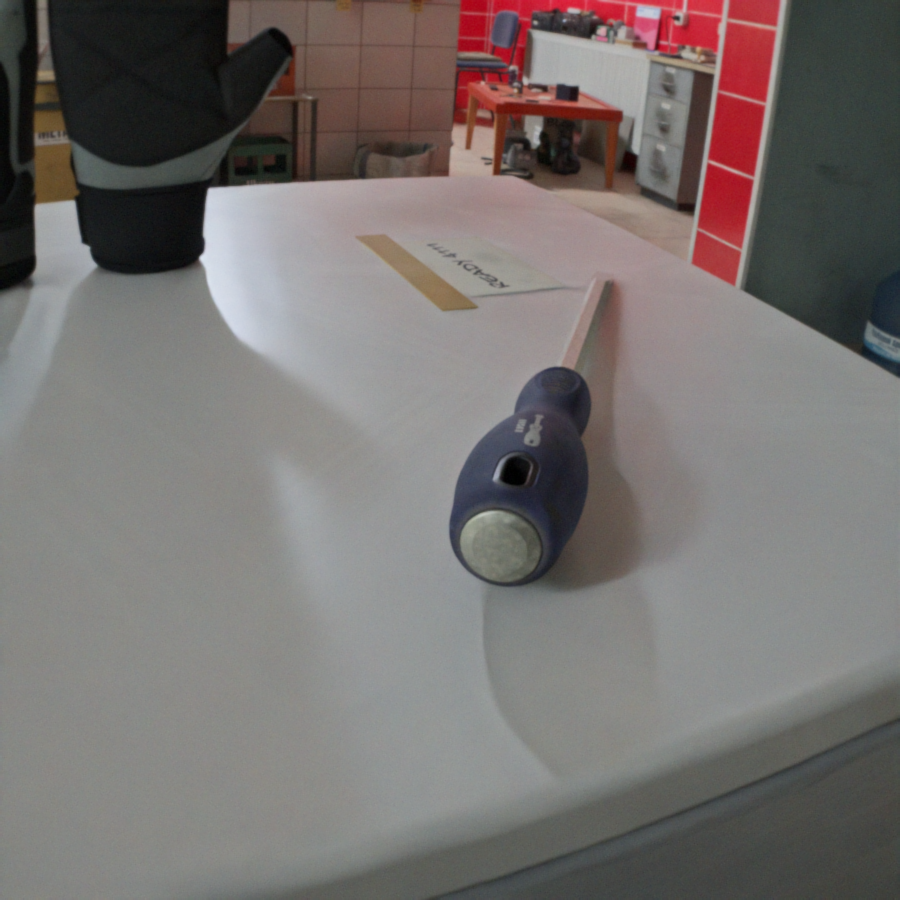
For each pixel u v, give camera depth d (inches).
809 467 13.38
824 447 14.01
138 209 18.60
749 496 12.51
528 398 12.46
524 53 253.03
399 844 7.30
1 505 11.14
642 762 8.21
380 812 7.49
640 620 10.00
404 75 158.96
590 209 168.84
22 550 10.34
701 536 11.55
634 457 13.30
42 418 13.27
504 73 235.81
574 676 9.15
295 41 149.03
